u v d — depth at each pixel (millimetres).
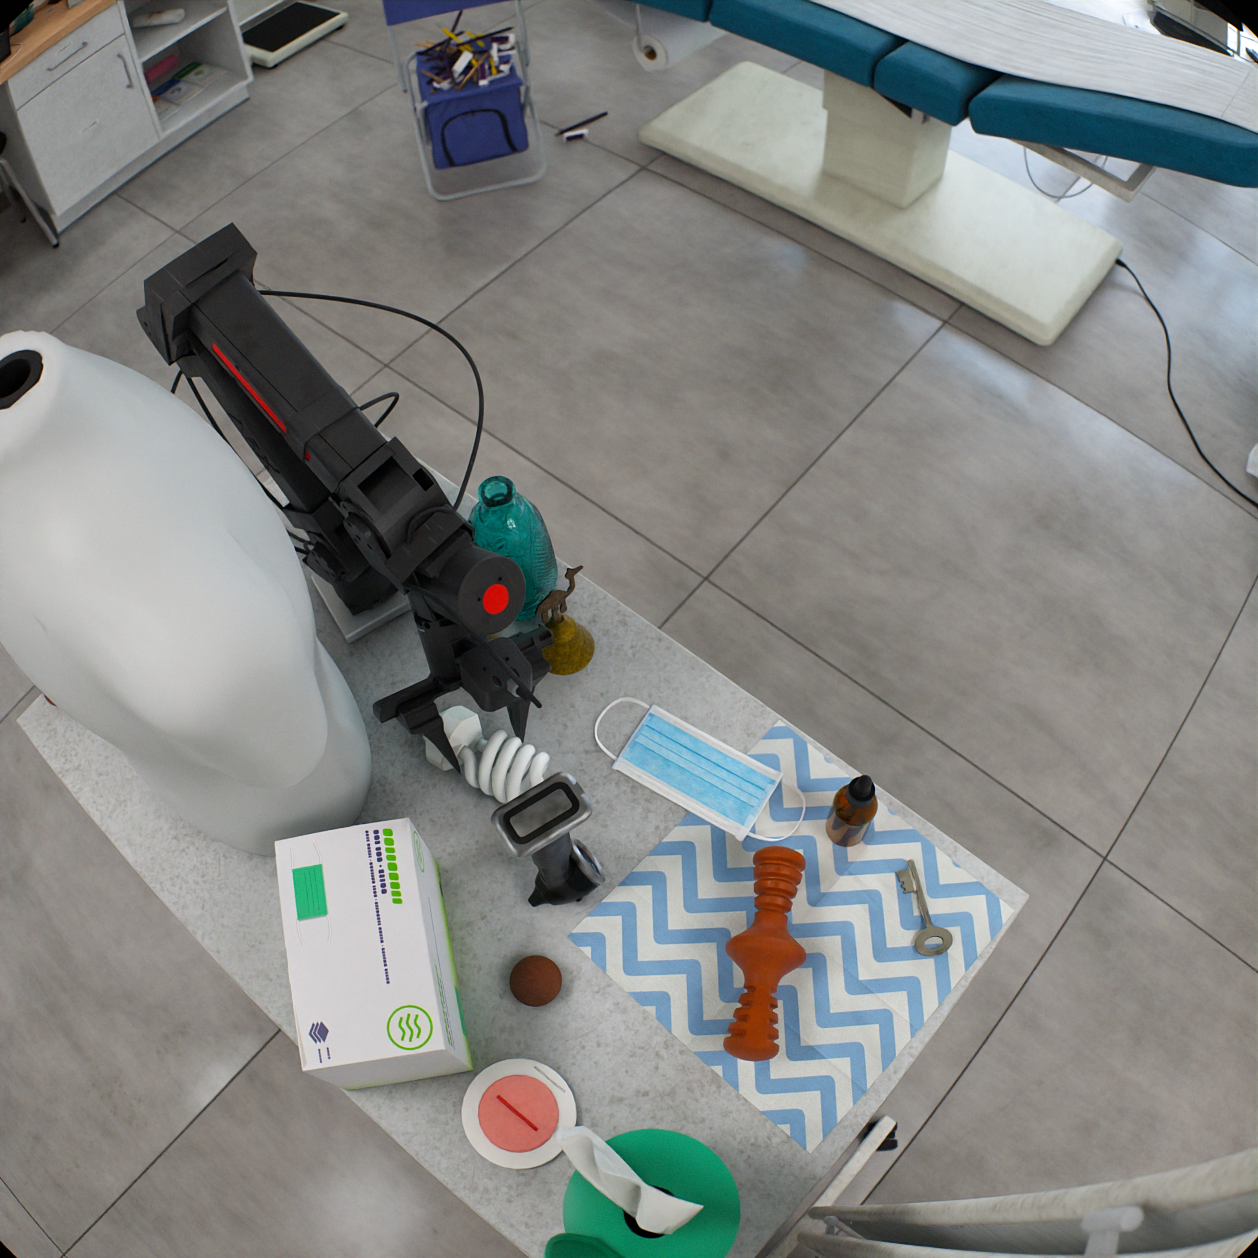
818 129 2779
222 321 792
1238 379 2411
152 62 3088
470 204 2768
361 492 825
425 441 2373
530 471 2320
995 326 2493
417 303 2588
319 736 739
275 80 3182
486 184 2808
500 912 957
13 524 590
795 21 2133
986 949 921
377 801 1012
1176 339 2475
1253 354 2455
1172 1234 417
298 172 2896
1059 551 2179
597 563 2202
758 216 2700
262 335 804
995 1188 1590
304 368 817
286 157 2940
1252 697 1997
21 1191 1584
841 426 2351
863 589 2151
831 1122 855
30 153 2520
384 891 837
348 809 963
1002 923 930
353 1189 1633
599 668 1071
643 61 2662
